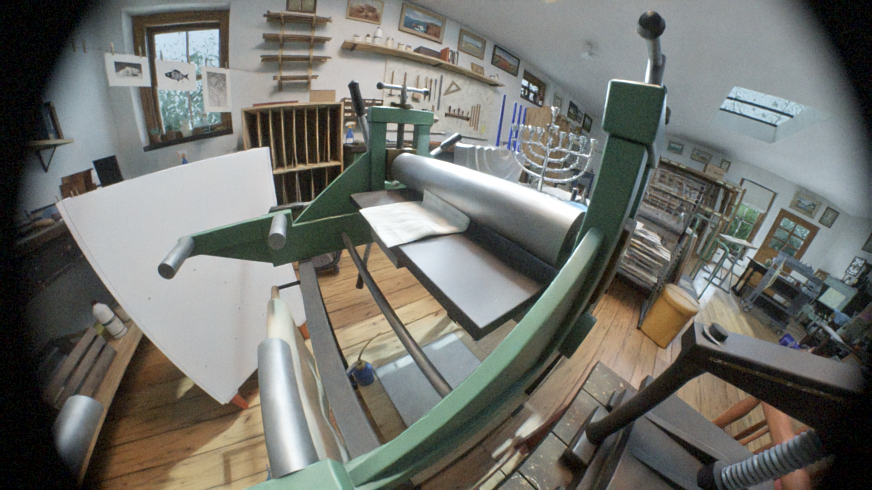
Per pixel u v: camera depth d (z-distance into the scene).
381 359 0.801
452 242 0.311
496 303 0.209
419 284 1.573
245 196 0.522
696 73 1.124
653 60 0.094
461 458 0.628
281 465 0.073
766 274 1.285
